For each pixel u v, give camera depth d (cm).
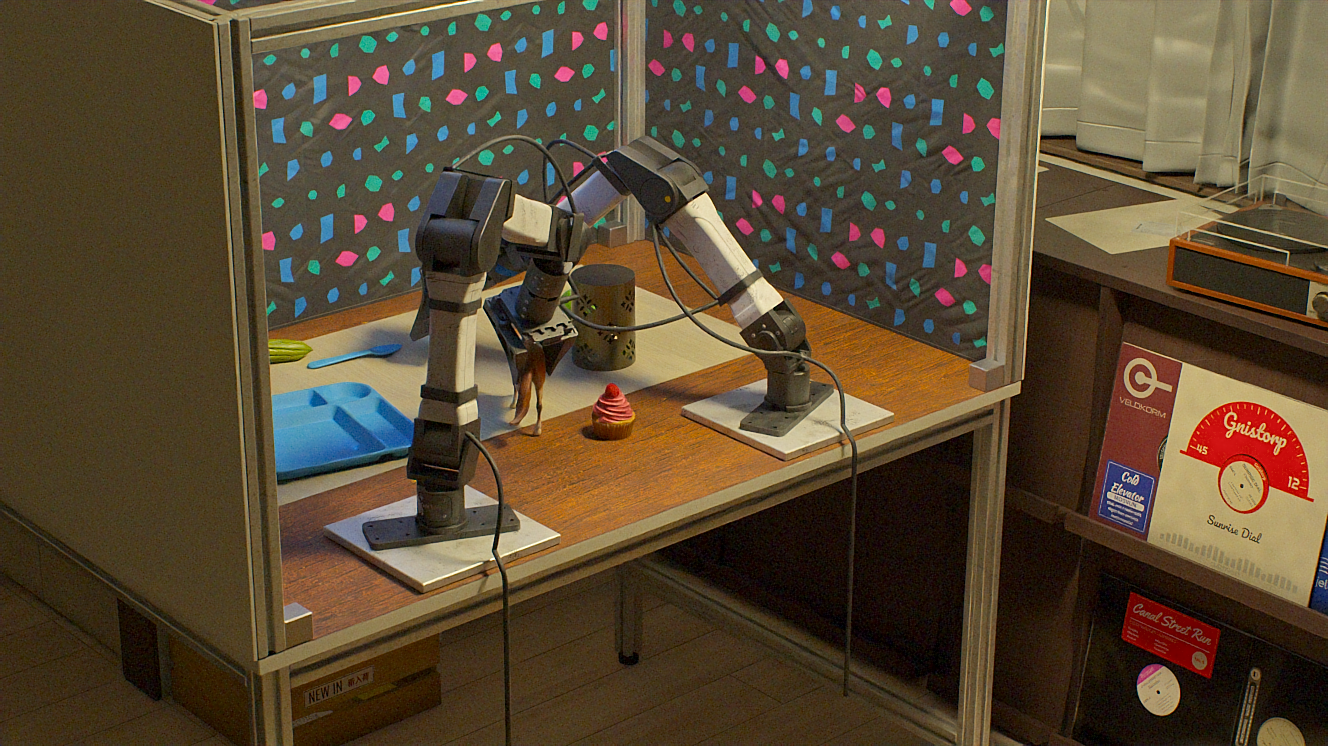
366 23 270.2
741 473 336.6
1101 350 406.1
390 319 392.5
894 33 372.4
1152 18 443.6
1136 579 418.1
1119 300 404.5
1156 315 401.8
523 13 403.4
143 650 444.6
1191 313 396.6
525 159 412.7
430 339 308.7
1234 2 425.0
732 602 483.9
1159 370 401.1
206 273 271.4
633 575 451.2
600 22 415.2
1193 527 397.9
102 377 297.8
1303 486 382.1
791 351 354.5
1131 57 447.4
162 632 443.1
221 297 270.1
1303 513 382.4
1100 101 453.3
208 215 267.9
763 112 399.4
